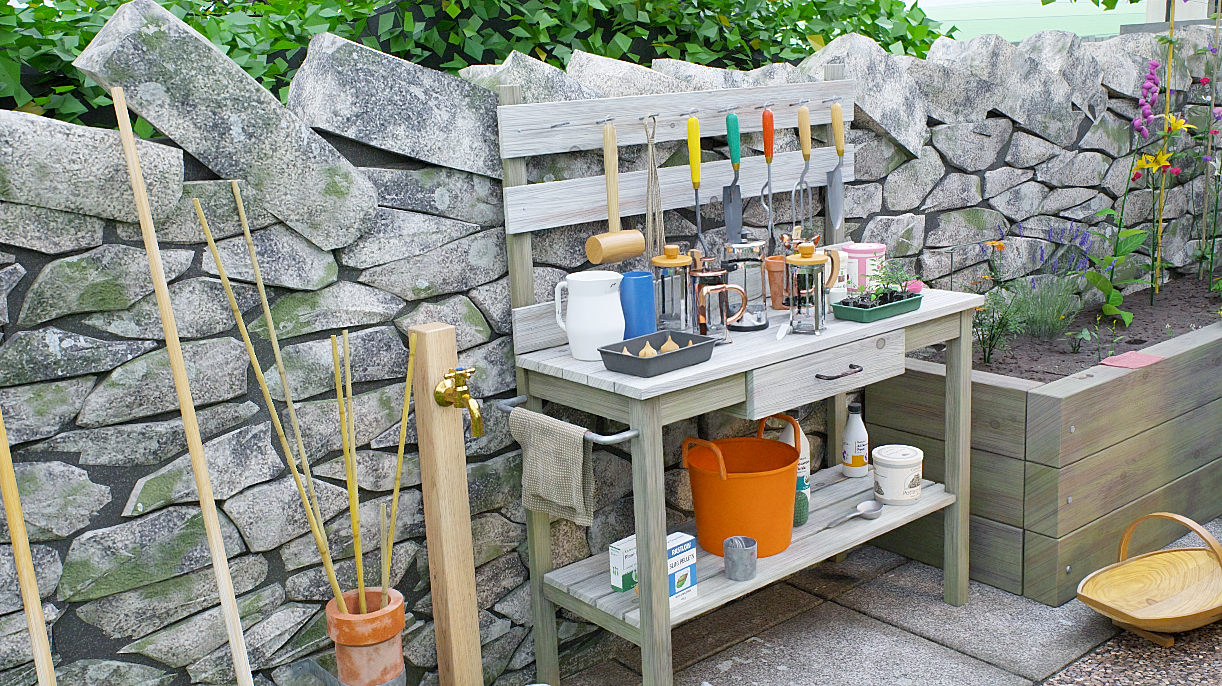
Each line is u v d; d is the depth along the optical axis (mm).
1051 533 3021
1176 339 3425
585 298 2444
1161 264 4051
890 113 3272
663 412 2327
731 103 2844
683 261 2633
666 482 2972
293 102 2364
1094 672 2742
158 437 2146
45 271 1987
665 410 2330
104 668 2144
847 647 2904
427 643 2570
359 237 2333
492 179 2518
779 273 2847
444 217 2462
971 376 3152
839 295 2802
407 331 2437
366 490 2436
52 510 2054
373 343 2393
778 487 2658
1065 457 2977
